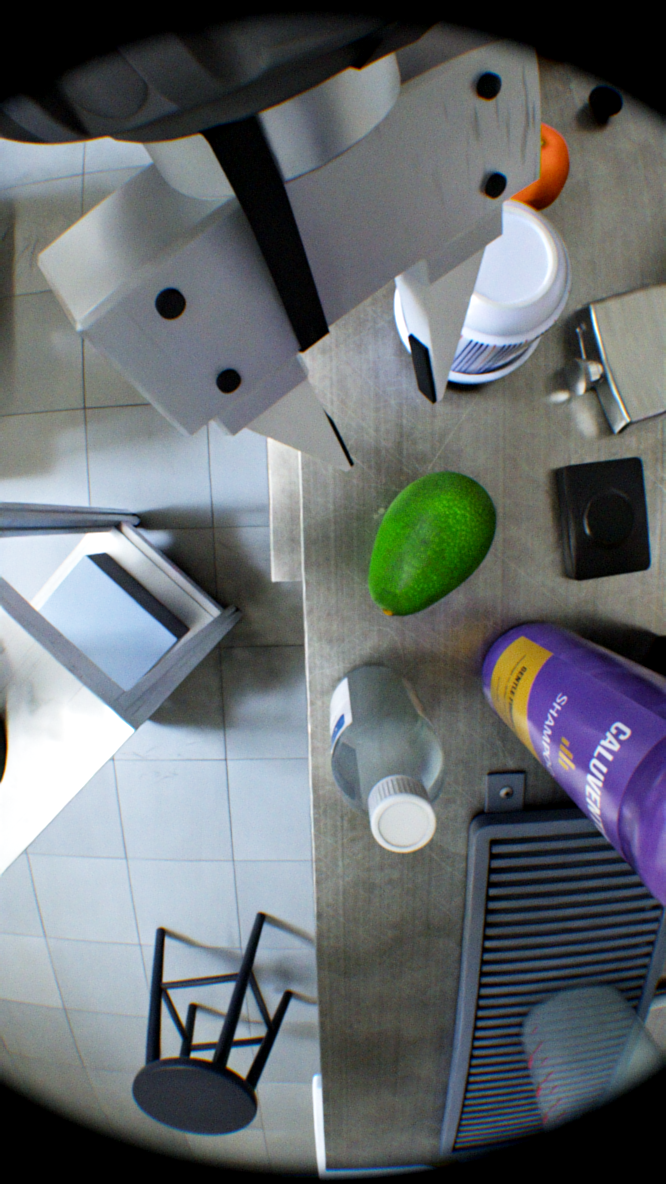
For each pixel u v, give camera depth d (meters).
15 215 1.157
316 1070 1.489
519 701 0.301
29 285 1.183
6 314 1.193
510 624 0.371
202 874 1.389
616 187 0.327
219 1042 1.055
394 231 0.112
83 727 0.549
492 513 0.307
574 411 0.350
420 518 0.299
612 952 0.387
